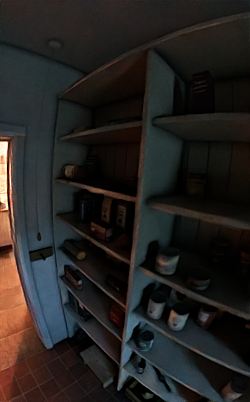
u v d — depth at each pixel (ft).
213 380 1.304
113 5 1.466
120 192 2.122
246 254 1.567
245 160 1.799
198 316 1.740
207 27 1.015
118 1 1.393
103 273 2.902
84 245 3.944
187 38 1.231
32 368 2.686
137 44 2.356
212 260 1.880
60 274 3.763
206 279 1.471
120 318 2.363
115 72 2.098
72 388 2.417
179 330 1.662
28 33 1.826
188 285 1.537
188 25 1.715
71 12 1.542
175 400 1.507
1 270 6.770
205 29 1.047
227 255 1.987
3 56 2.006
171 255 1.758
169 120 1.527
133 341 2.150
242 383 1.000
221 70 1.655
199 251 2.281
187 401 1.456
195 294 1.402
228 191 1.979
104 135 2.528
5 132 2.425
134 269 1.868
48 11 1.446
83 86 2.576
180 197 2.102
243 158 1.814
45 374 2.631
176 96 2.035
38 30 1.809
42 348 3.474
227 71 1.638
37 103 2.820
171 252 1.829
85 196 3.767
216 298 1.300
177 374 1.499
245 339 1.338
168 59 1.664
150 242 2.052
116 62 1.832
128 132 2.186
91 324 3.362
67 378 2.688
